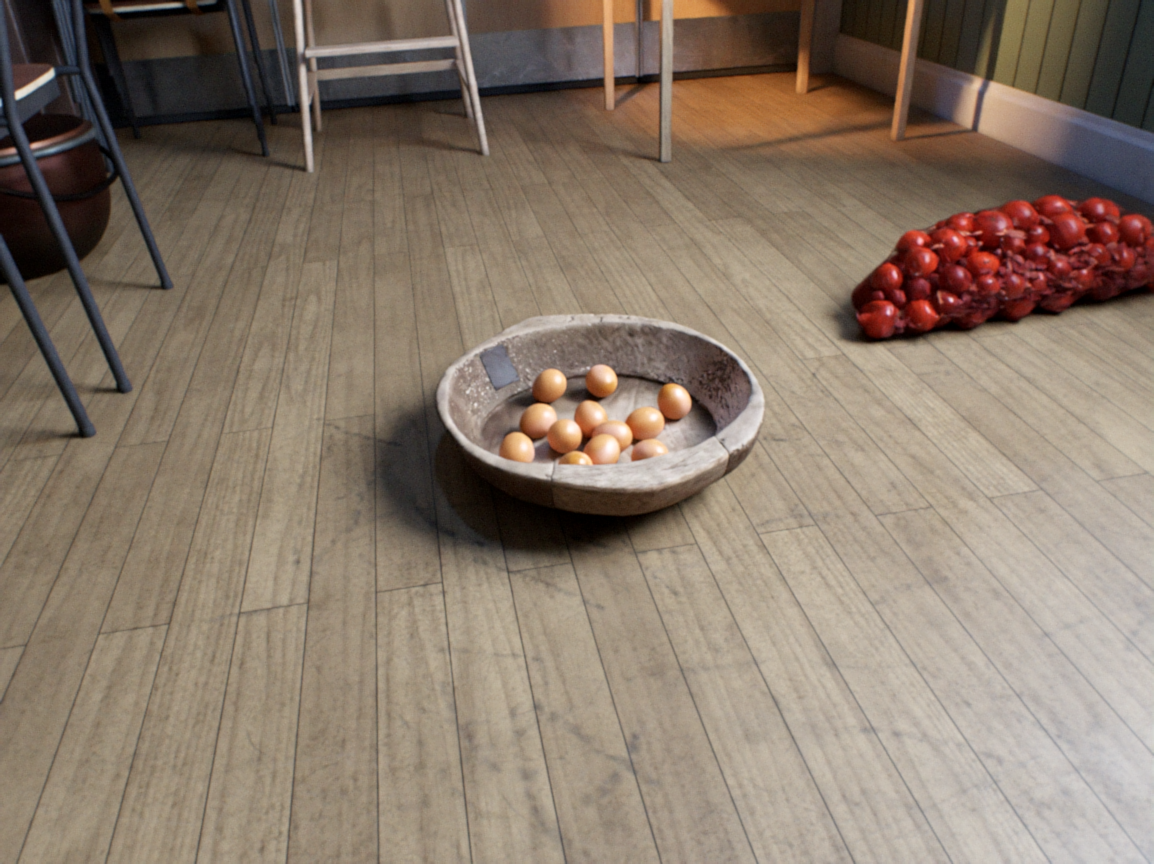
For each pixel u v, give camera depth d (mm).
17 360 1585
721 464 1055
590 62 3324
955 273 1459
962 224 1515
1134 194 2072
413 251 1963
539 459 1193
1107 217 1540
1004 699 853
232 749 843
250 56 3109
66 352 1604
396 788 799
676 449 1199
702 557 1050
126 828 775
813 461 1209
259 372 1503
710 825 755
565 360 1375
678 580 1018
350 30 3127
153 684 917
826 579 1009
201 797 799
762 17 3353
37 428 1376
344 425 1343
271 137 2936
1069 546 1037
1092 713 834
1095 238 1513
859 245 1879
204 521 1153
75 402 1315
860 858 723
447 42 2443
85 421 1334
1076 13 2192
